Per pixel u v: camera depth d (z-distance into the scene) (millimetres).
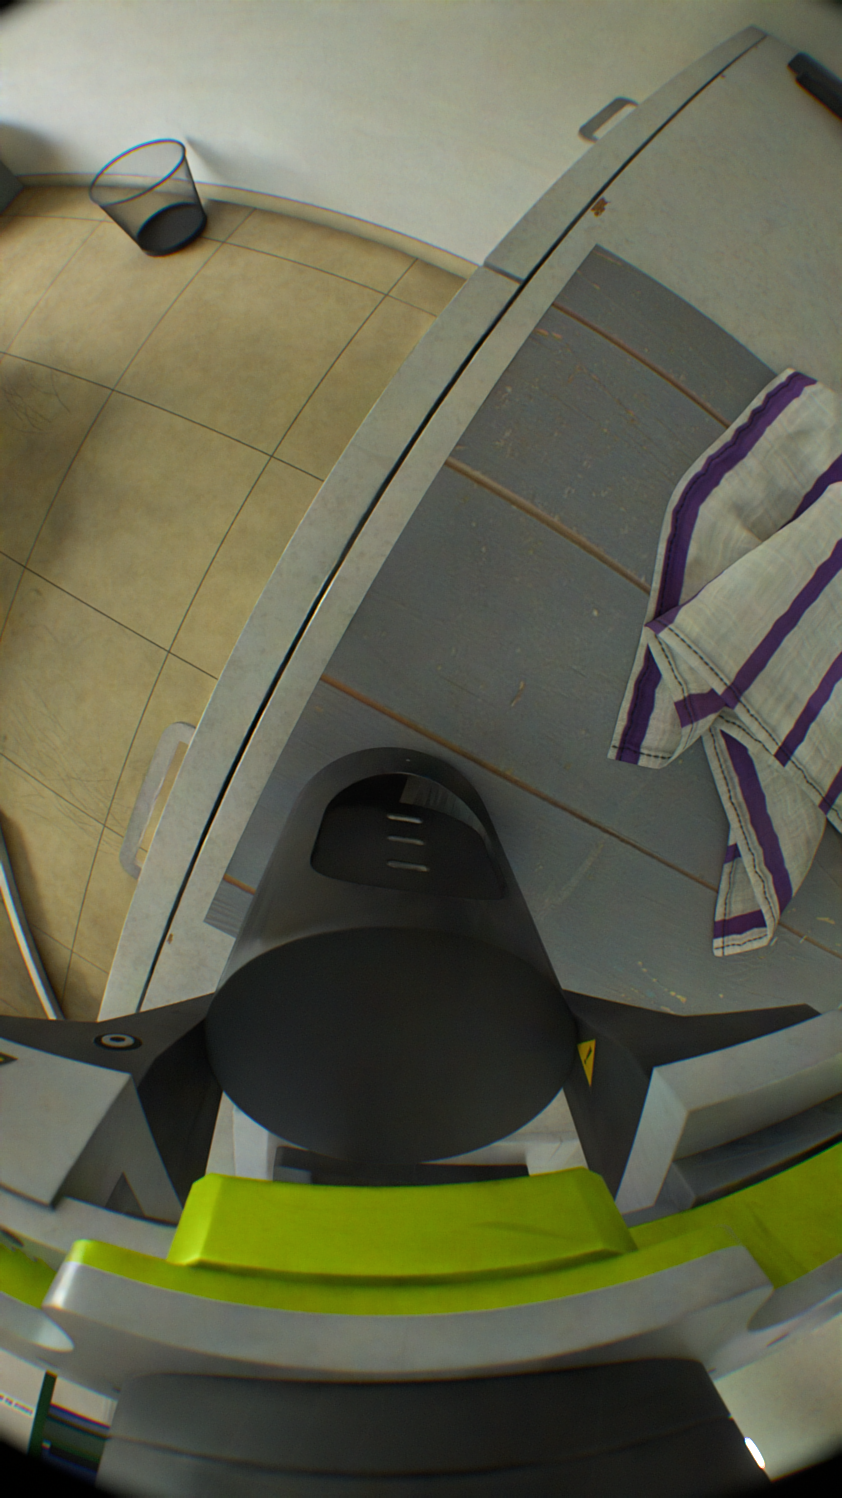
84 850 1114
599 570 177
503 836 194
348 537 173
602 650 183
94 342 860
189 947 199
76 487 940
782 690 178
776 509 174
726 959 218
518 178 534
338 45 276
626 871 202
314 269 875
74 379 877
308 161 612
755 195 139
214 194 764
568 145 417
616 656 184
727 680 172
